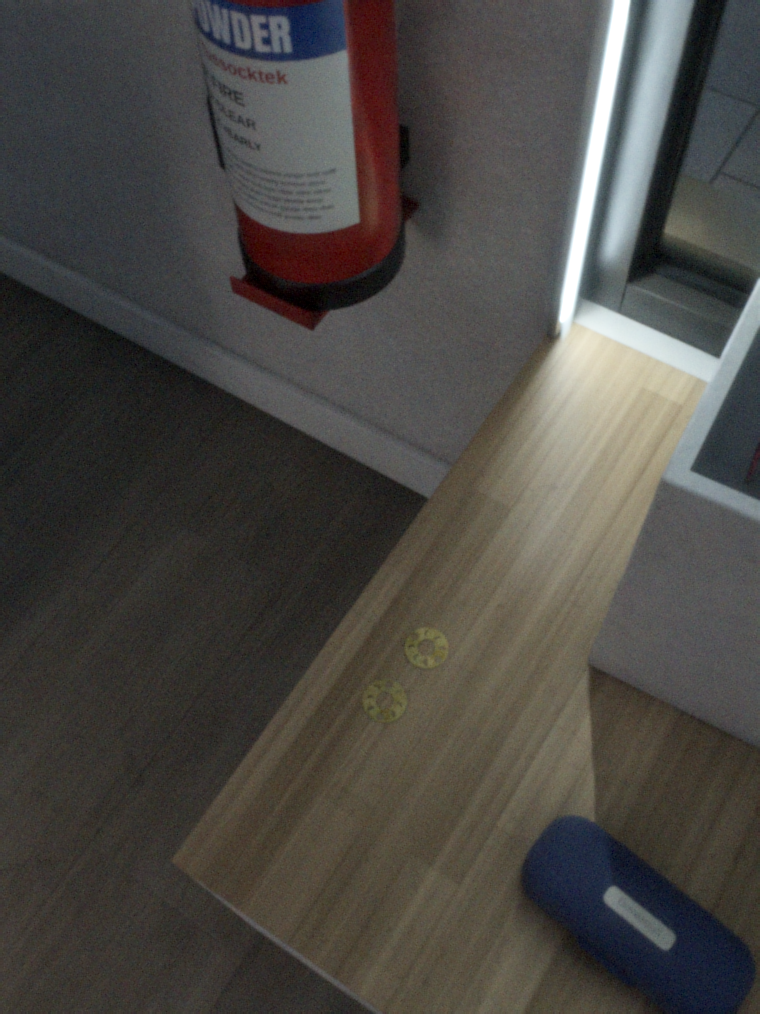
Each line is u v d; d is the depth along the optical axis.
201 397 1.489
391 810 0.727
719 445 0.539
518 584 0.812
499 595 0.808
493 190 0.873
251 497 1.398
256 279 0.879
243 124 0.719
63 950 1.112
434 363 1.141
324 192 0.762
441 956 0.676
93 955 1.108
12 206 1.452
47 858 1.164
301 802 0.732
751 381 0.559
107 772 1.213
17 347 1.554
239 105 0.705
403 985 0.667
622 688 0.765
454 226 0.940
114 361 1.531
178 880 1.146
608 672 0.765
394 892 0.698
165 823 1.179
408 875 0.703
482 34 0.750
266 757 0.750
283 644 1.287
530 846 0.709
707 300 0.898
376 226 0.821
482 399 1.142
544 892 0.656
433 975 0.670
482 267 0.963
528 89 0.766
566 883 0.654
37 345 1.554
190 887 1.141
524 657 0.781
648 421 0.885
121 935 1.118
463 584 0.814
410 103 0.848
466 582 0.815
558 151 0.797
